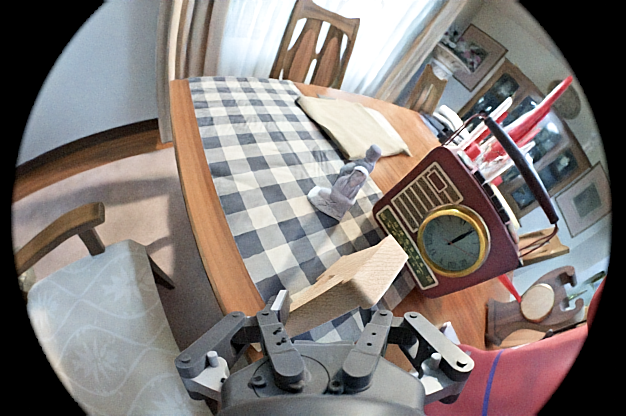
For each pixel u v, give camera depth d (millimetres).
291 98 497
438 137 969
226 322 104
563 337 90
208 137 314
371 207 387
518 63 1124
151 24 535
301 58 750
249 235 259
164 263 778
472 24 1277
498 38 1150
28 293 155
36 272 373
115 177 829
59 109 474
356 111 597
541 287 263
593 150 709
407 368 241
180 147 281
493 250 209
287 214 300
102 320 257
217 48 708
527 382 90
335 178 387
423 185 276
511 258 188
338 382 60
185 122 311
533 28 654
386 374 65
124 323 284
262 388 59
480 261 214
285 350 77
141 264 374
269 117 410
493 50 1279
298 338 215
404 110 955
